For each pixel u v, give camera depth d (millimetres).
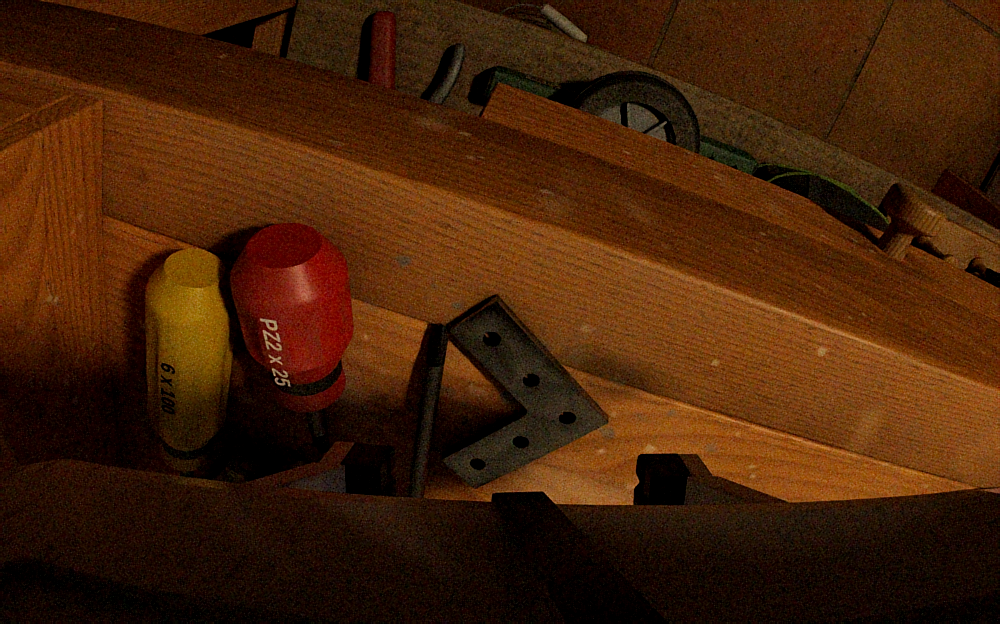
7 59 169
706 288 187
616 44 945
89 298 198
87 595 70
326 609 72
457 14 575
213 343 183
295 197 184
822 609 72
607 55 583
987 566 76
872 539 88
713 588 79
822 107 958
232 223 190
